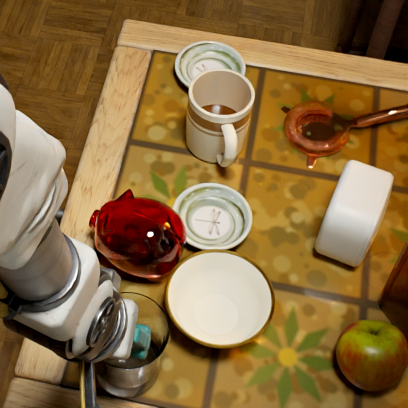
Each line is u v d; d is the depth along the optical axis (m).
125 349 0.696
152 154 1.122
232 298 0.989
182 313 0.967
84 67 2.105
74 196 1.081
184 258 0.972
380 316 0.986
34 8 2.227
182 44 1.239
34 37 2.165
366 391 0.933
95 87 2.067
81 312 0.565
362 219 0.950
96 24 2.194
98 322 0.593
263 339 0.969
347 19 1.881
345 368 0.907
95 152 1.123
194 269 0.984
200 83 1.086
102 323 0.596
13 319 0.590
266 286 0.956
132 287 1.007
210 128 1.055
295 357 0.956
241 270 0.981
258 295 0.969
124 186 1.092
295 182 1.097
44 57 2.124
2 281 0.514
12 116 0.319
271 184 1.095
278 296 1.001
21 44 2.150
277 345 0.965
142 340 0.749
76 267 0.535
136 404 0.923
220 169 1.109
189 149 1.121
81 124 1.999
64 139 1.973
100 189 1.088
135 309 0.708
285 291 1.005
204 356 0.956
